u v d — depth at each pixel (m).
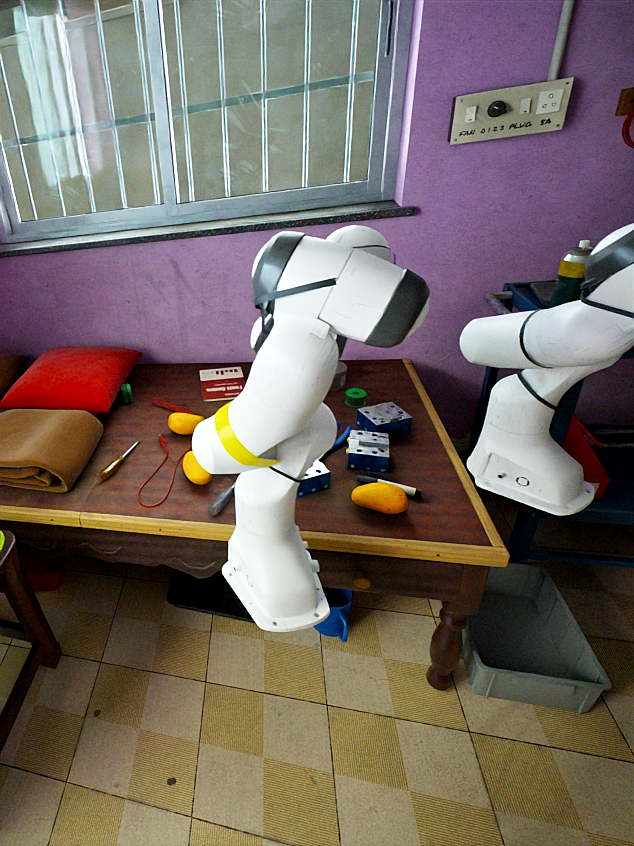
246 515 0.943
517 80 1.264
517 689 1.177
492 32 1.234
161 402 1.679
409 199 1.456
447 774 1.103
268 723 1.251
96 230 1.874
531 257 1.441
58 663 1.486
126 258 1.790
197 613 1.552
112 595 1.663
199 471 1.278
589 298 0.768
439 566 1.049
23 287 1.969
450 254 1.495
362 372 1.647
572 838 0.983
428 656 1.325
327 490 1.209
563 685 1.115
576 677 1.203
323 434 0.850
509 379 1.078
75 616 1.617
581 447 1.395
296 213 1.614
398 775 1.116
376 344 0.632
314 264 0.625
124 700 1.360
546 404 1.016
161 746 1.247
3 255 1.897
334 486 1.217
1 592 1.745
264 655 1.402
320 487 1.204
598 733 1.121
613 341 0.744
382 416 1.341
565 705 1.161
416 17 1.301
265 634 1.455
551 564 1.494
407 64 1.386
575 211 1.361
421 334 1.631
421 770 1.117
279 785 1.137
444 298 1.559
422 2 1.249
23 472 1.386
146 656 1.458
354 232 0.697
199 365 1.884
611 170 1.298
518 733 1.146
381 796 1.090
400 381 1.563
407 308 0.588
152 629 1.530
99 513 1.276
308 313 0.645
